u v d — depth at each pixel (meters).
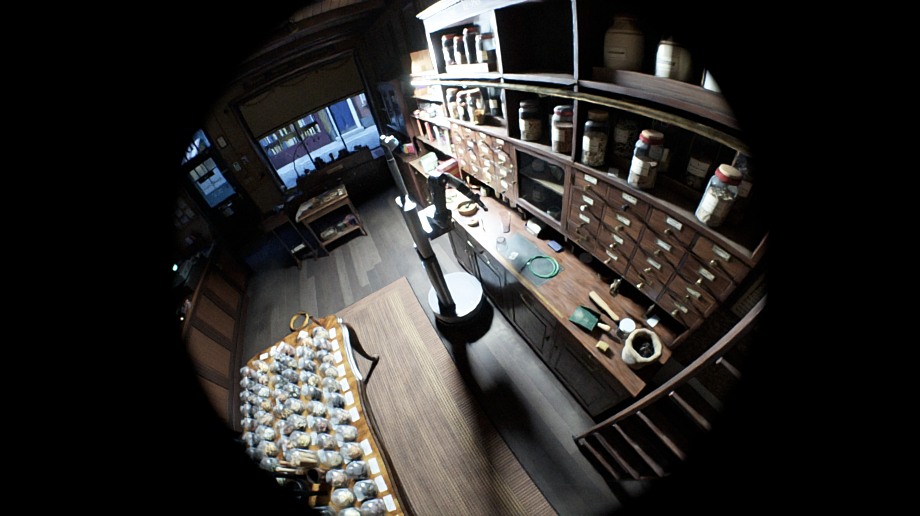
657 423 0.699
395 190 4.497
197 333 1.804
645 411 0.746
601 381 1.151
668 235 0.753
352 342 1.803
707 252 0.653
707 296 0.707
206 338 1.909
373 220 3.891
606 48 0.634
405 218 1.532
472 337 2.195
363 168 4.492
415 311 2.496
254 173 3.693
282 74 3.049
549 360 1.732
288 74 3.112
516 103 1.228
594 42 0.697
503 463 1.421
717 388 0.961
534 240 1.669
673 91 0.530
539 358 1.945
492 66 1.219
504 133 1.401
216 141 2.974
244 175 3.595
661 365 0.937
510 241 1.703
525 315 1.737
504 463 1.420
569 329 1.180
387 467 0.938
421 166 2.984
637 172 0.775
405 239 3.379
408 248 3.231
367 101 4.283
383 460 0.964
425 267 1.828
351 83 3.899
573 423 1.530
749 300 0.696
